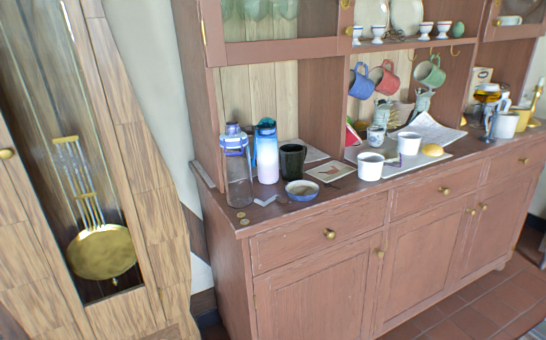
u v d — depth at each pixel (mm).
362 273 1135
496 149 1218
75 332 936
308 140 1282
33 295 839
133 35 954
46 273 834
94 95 734
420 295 1420
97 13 684
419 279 1359
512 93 1557
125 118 787
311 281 1013
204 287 1444
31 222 769
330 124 1121
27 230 775
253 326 958
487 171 1288
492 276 1777
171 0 940
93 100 737
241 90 1157
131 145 817
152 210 910
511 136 1278
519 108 1374
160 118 1080
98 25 693
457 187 1220
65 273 854
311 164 1109
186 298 1086
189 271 1051
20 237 774
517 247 1990
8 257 777
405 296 1355
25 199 745
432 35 1388
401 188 1055
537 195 2095
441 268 1420
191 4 761
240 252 852
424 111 1427
